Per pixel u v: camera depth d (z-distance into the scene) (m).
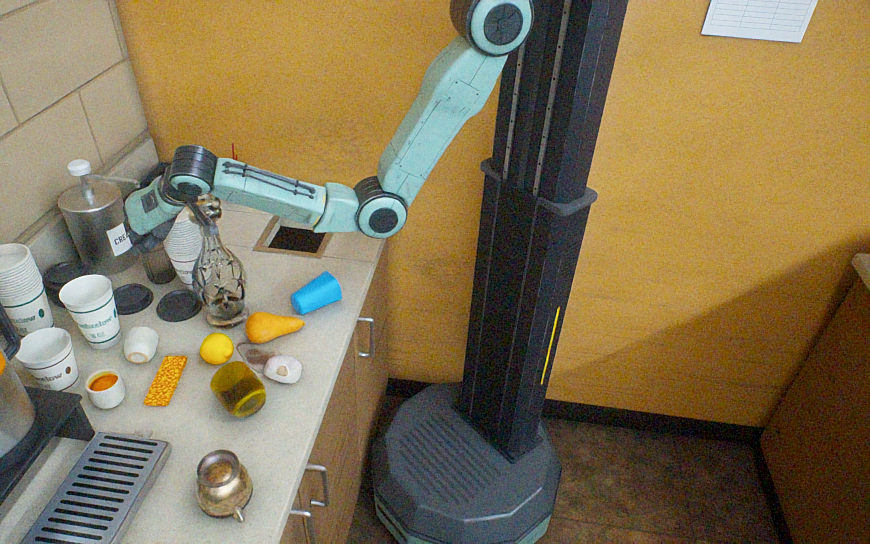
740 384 2.029
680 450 2.170
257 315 1.253
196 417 1.128
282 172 1.769
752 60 1.406
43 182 1.361
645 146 1.568
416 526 1.688
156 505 0.988
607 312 1.920
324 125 1.658
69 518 0.941
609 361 2.048
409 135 1.092
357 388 1.633
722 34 1.377
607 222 1.721
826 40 1.359
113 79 1.560
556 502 1.990
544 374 1.631
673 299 1.853
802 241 1.673
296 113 1.647
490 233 1.478
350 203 1.143
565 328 1.985
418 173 1.140
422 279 1.942
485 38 0.990
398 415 1.918
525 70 1.208
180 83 1.641
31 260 1.172
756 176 1.576
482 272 1.563
